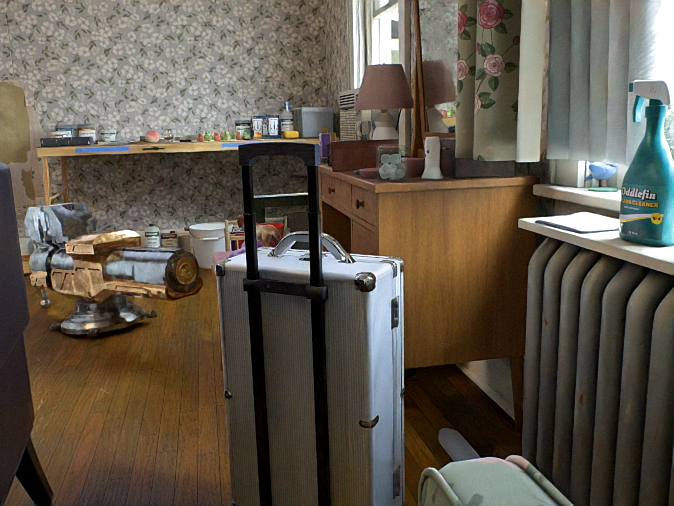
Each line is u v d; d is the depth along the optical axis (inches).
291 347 47.85
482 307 66.23
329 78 170.23
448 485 21.34
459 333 66.25
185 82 166.70
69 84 160.82
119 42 161.40
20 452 53.60
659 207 39.47
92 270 105.76
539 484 21.66
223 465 65.69
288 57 171.09
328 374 46.77
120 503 59.51
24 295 55.72
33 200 164.36
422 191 62.30
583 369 45.45
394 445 50.47
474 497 20.66
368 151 77.92
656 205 39.57
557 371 48.75
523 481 21.44
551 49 55.89
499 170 64.91
